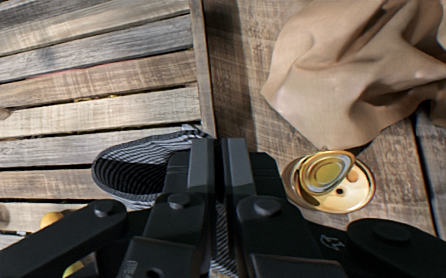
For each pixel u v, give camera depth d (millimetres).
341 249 69
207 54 517
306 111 442
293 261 58
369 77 393
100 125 659
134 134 624
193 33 530
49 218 633
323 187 385
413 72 389
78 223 90
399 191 424
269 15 524
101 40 686
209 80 509
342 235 72
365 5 418
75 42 715
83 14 716
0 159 765
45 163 706
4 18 766
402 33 399
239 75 532
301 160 422
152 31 637
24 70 770
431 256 58
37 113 735
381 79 395
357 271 64
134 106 632
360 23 422
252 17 535
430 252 59
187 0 614
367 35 449
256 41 527
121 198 151
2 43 814
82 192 657
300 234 69
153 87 627
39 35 764
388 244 62
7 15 752
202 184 93
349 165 367
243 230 74
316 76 430
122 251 88
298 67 451
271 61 501
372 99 439
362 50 442
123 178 184
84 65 704
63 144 693
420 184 416
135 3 662
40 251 83
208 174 97
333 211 406
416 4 421
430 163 414
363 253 63
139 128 1022
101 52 682
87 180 655
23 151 738
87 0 693
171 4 627
